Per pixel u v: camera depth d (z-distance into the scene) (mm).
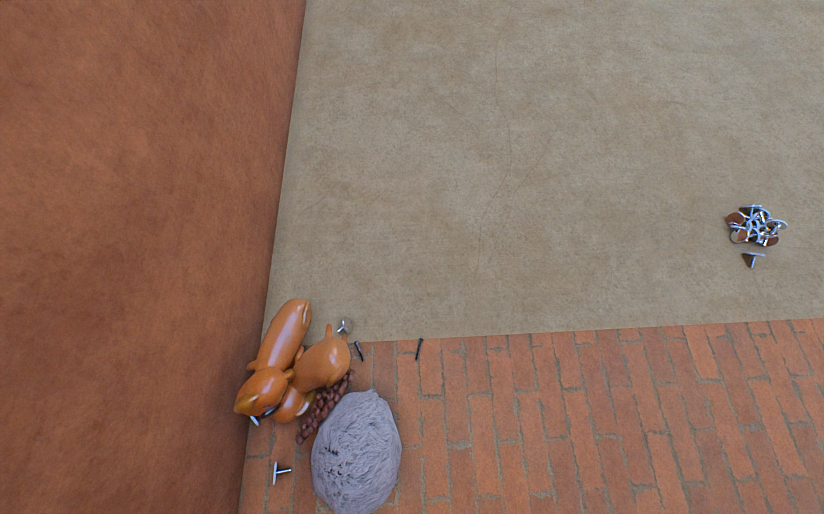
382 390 529
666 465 492
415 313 576
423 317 573
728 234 635
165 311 344
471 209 654
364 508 377
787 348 556
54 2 245
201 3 424
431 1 893
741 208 657
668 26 859
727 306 583
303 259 613
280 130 676
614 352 553
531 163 696
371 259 613
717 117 744
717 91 774
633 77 790
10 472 209
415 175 683
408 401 523
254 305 539
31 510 219
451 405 522
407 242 627
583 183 677
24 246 220
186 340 375
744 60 813
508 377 537
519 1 895
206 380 408
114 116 292
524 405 522
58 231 242
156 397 329
